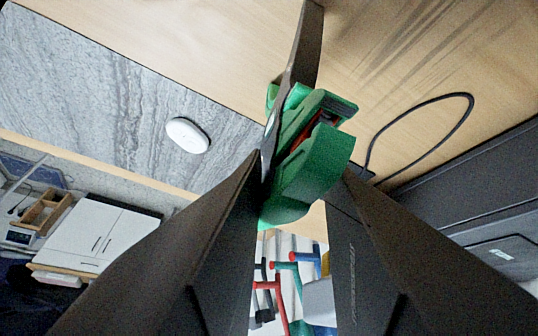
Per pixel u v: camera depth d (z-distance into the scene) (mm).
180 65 216
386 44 187
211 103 247
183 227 51
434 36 180
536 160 210
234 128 274
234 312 63
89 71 226
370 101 232
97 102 257
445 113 235
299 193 75
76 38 201
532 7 158
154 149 315
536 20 164
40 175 2052
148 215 2464
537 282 355
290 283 961
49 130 300
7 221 2109
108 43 204
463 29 174
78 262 1896
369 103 234
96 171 1969
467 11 165
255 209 88
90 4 180
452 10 165
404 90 219
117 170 367
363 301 51
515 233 232
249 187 78
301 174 67
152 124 278
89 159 349
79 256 1920
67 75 232
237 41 195
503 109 226
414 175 319
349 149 66
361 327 53
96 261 1961
